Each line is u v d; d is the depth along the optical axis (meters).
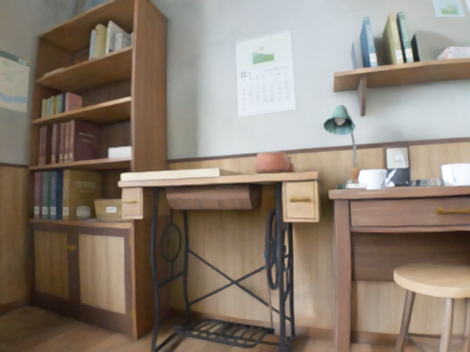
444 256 1.011
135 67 1.353
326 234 1.230
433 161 1.073
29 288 1.592
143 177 1.106
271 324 1.165
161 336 1.291
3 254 1.489
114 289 1.321
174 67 1.619
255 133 1.396
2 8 1.493
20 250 1.592
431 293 0.660
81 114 1.544
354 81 1.124
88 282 1.394
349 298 0.760
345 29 1.248
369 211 0.754
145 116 1.414
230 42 1.484
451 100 1.054
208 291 1.440
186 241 1.412
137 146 1.342
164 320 1.471
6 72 1.547
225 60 1.489
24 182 1.651
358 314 1.149
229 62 1.479
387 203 0.737
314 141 1.279
